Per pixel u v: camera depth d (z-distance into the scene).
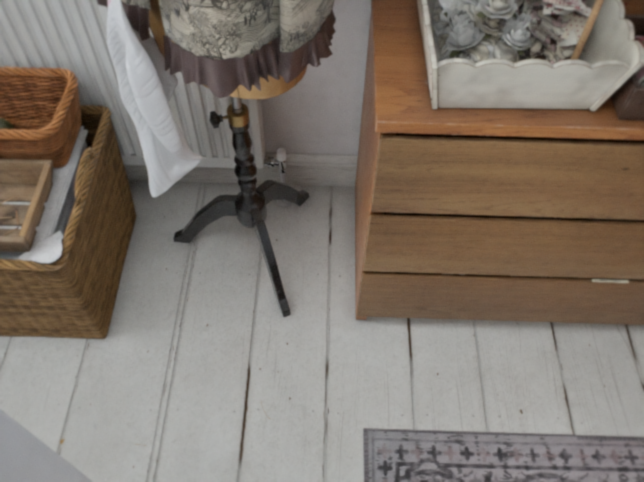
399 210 1.202
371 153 1.241
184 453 1.454
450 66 0.919
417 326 1.652
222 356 1.595
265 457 1.451
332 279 1.733
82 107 1.512
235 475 1.427
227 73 0.970
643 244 1.277
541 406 1.530
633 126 1.000
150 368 1.574
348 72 1.570
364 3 1.402
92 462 1.440
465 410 1.522
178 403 1.523
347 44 1.498
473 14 1.036
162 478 1.421
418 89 1.044
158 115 1.021
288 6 0.935
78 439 1.470
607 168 1.083
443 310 1.544
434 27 1.096
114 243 1.634
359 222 1.597
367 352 1.607
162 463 1.440
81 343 1.611
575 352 1.615
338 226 1.838
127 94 1.049
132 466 1.436
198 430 1.485
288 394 1.539
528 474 1.432
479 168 1.093
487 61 0.915
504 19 0.970
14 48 1.424
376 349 1.612
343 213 1.866
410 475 1.427
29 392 1.533
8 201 1.365
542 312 1.538
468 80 0.949
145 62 0.956
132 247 1.786
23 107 1.481
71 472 0.756
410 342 1.629
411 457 1.450
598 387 1.561
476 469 1.437
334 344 1.619
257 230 1.571
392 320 1.661
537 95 0.984
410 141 1.040
